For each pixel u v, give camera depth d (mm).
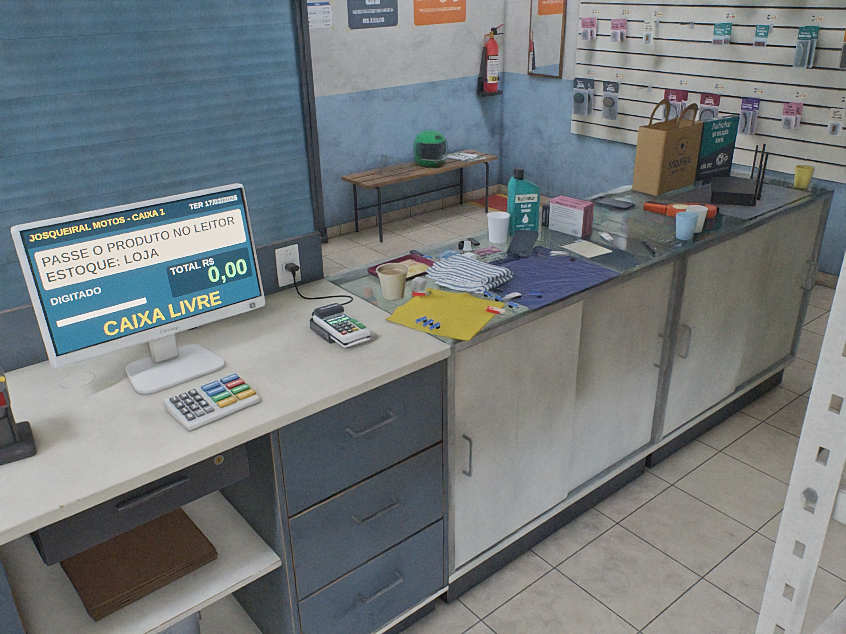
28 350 1796
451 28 5523
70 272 1561
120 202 4351
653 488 2800
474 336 1936
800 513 650
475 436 2082
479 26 5686
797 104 4254
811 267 3214
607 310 2330
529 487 2346
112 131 4206
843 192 4258
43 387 1717
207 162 4613
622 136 5265
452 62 5631
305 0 4655
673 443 2965
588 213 2571
